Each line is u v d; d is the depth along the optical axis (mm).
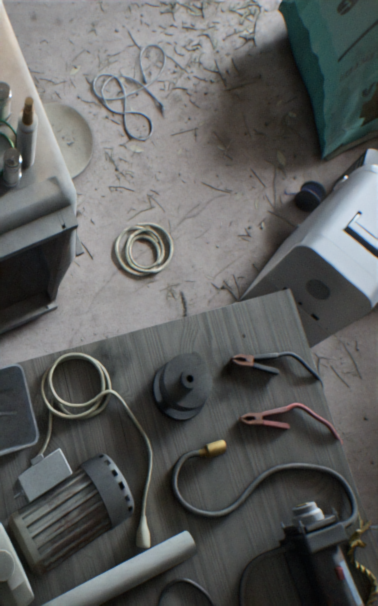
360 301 1680
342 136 2194
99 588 1119
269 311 1290
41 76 2322
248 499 1204
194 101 2308
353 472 2011
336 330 1835
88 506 1058
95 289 2138
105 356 1262
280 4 2302
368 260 1671
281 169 2248
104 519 1069
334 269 1670
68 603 1112
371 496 1995
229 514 1197
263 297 1297
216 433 1231
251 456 1222
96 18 2382
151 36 2367
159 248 2175
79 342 2094
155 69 2336
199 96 2313
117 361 1261
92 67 2334
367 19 2067
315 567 1110
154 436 1228
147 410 1239
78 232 2184
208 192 2226
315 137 2280
